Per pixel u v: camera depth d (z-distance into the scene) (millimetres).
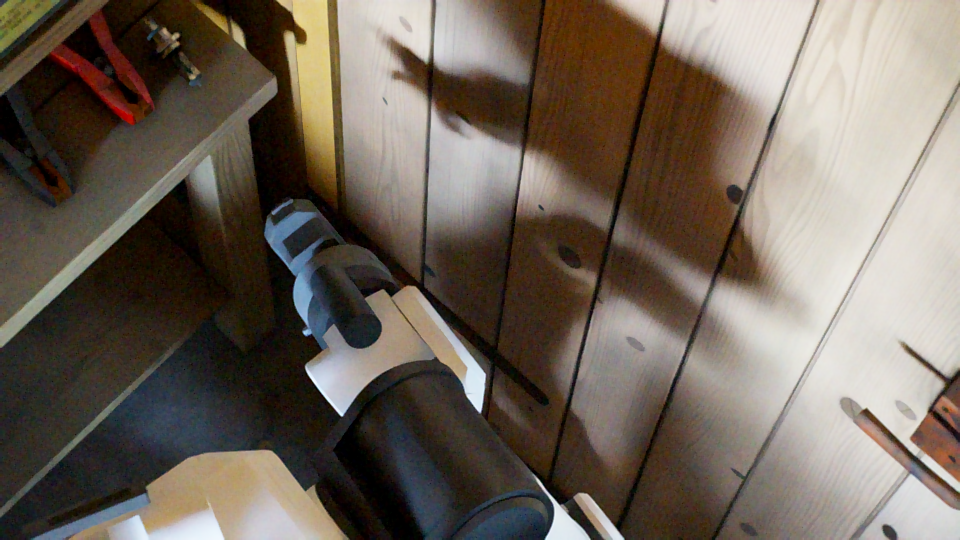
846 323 1851
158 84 2260
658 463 2513
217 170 2414
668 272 2064
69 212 2204
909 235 1650
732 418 2227
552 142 2039
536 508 1512
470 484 1500
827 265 1799
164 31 2246
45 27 1845
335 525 1537
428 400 1554
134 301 2762
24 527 1410
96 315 2753
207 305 2763
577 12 1794
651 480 2580
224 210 2520
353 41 2230
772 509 2336
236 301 2789
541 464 2874
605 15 1760
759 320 1990
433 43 2095
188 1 2297
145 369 2729
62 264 2183
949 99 1469
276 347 2984
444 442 1526
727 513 2485
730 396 2186
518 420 2801
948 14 1389
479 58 2023
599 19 1774
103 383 2720
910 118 1523
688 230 1956
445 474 1510
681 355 2201
